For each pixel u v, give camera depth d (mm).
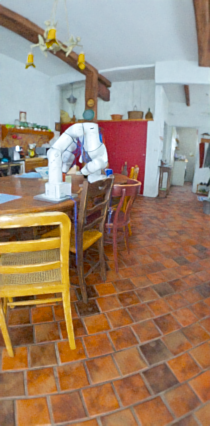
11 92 3489
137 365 860
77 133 1065
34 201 1082
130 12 1890
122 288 1507
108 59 3422
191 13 1668
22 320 1131
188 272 1704
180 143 7915
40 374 785
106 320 1182
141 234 2557
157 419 563
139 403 654
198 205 4144
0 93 3262
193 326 1094
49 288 852
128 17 2011
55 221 721
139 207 3806
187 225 2904
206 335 1008
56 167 1079
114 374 811
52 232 1428
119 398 685
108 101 4895
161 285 1535
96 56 3314
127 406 643
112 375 806
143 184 4810
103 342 1013
